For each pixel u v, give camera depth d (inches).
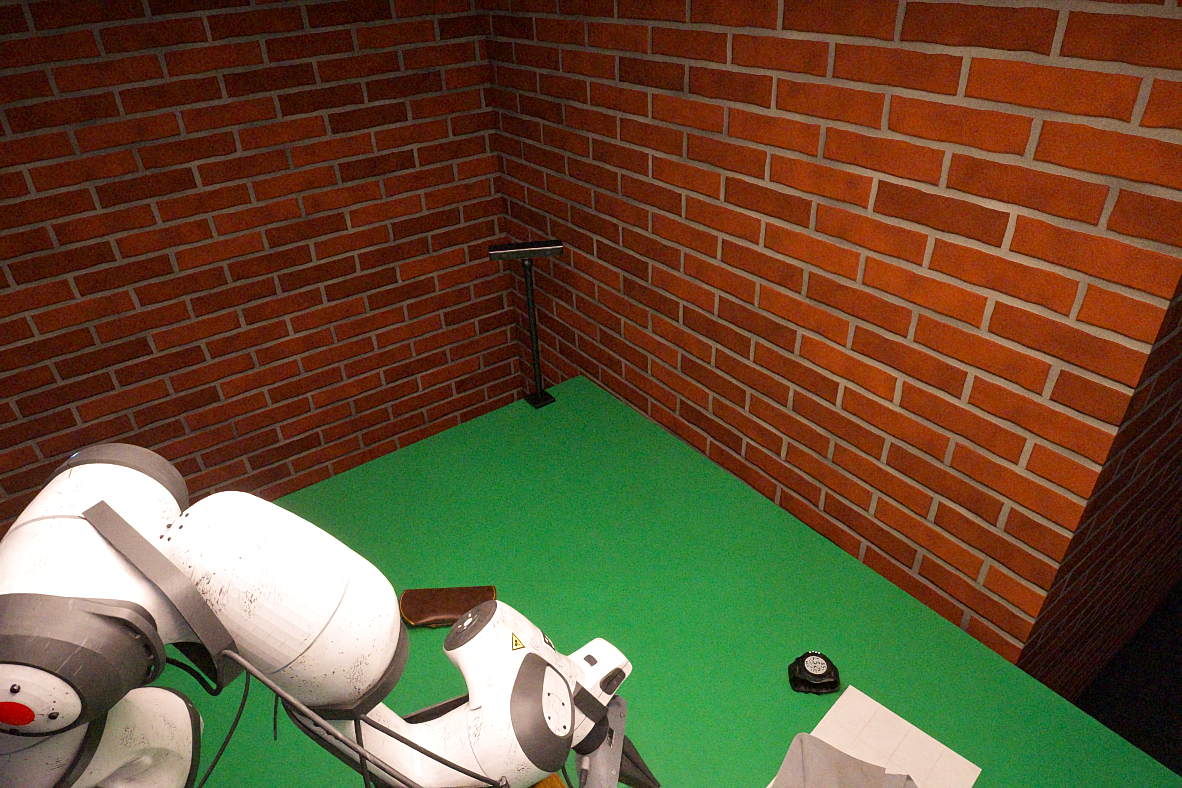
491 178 83.56
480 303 89.97
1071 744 39.91
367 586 21.02
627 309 71.20
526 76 71.97
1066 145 34.01
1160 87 30.00
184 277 69.02
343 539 57.57
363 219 76.92
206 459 77.97
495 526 58.13
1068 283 36.14
